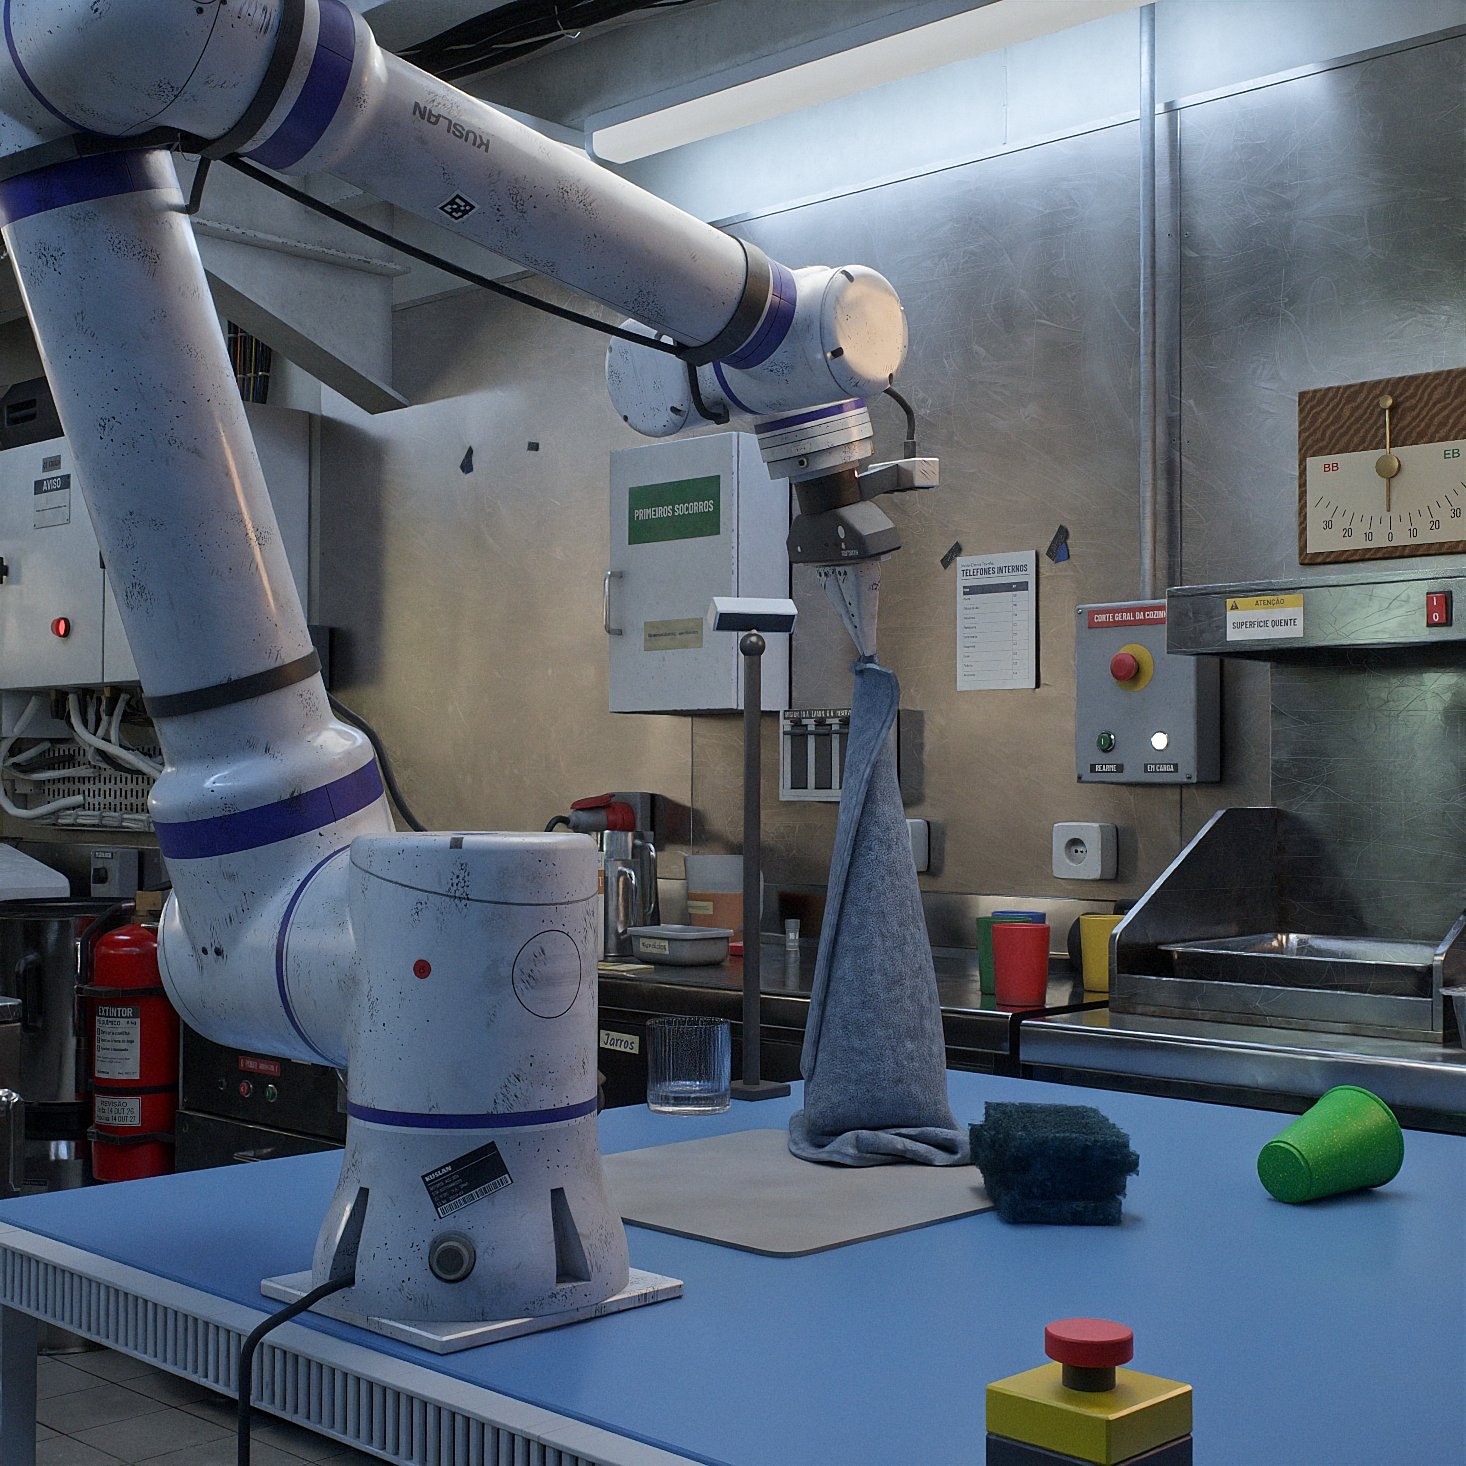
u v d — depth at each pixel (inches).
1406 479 104.57
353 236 162.95
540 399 152.70
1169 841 114.59
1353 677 102.31
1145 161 114.60
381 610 165.90
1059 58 120.93
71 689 192.75
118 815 187.61
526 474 153.61
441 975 47.78
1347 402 106.98
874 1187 63.65
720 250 57.82
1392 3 106.46
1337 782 102.79
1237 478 112.05
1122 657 112.08
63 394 51.43
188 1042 150.21
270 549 53.22
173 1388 153.06
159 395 51.00
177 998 56.14
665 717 142.78
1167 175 115.55
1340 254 108.14
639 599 136.80
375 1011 48.53
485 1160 47.69
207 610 52.03
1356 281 107.49
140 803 187.98
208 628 52.11
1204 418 113.57
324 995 50.32
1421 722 99.80
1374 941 99.79
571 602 149.91
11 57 47.97
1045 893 120.29
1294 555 109.60
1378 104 106.78
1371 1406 41.94
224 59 46.60
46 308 50.74
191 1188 63.96
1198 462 113.78
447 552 160.01
